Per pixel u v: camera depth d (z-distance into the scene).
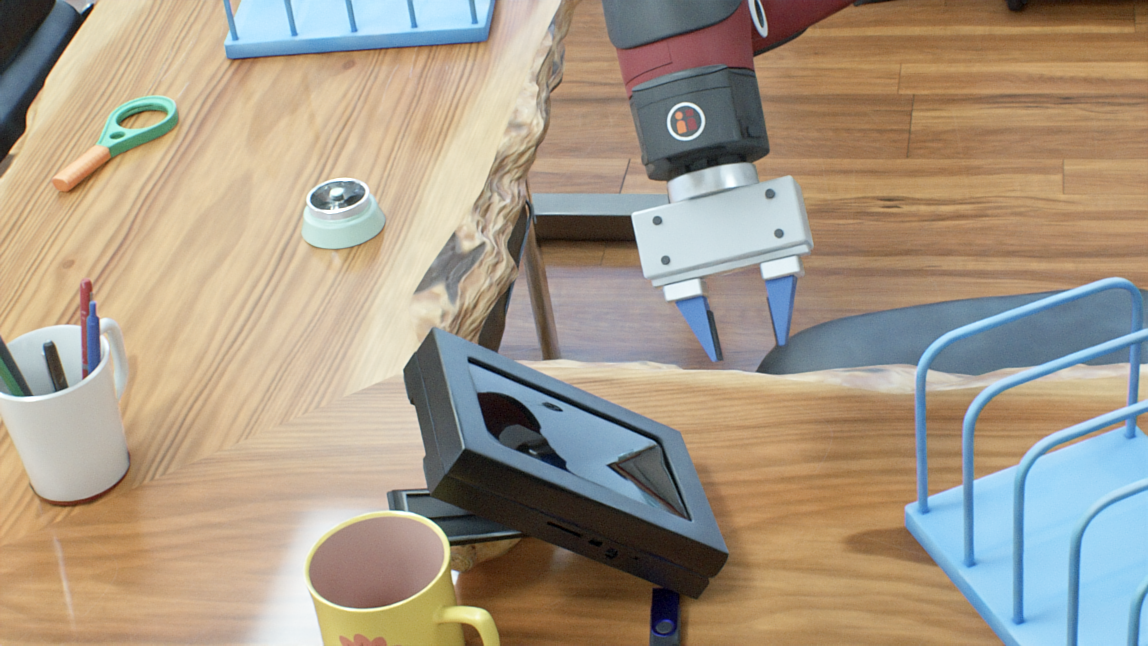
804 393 1.505
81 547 1.454
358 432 1.525
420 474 1.478
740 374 1.531
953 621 1.305
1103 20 3.456
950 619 1.307
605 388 1.535
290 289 1.685
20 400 1.428
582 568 1.381
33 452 1.461
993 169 3.128
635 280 2.994
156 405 1.578
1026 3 3.531
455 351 1.341
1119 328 2.032
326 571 1.285
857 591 1.336
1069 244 2.951
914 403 1.483
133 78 2.008
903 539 1.370
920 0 3.579
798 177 3.168
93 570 1.432
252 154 1.866
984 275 2.913
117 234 1.782
